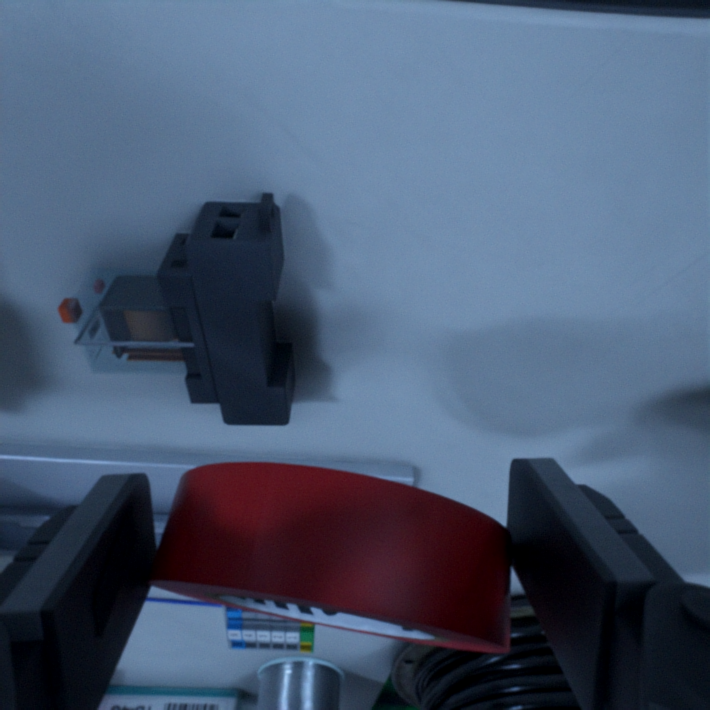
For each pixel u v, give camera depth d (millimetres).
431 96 158
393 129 164
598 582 75
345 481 87
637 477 264
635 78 155
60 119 165
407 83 156
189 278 169
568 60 152
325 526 84
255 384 197
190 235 165
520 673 326
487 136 165
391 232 185
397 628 119
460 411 239
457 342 215
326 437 251
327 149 168
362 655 394
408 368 224
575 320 207
